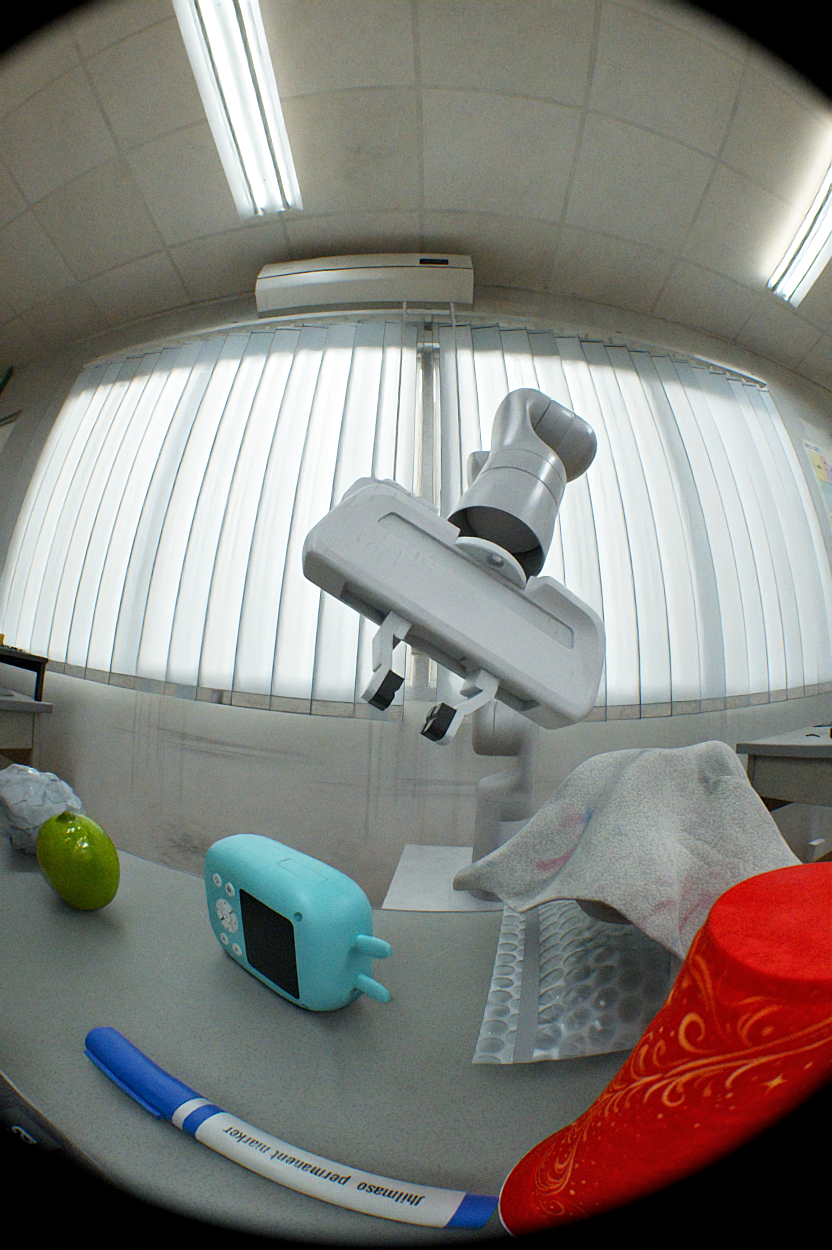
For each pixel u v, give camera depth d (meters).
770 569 1.037
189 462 1.263
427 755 1.048
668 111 0.435
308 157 0.941
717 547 1.084
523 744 0.556
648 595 1.057
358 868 0.966
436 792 1.018
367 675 1.039
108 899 0.145
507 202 1.108
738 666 0.965
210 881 0.153
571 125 0.676
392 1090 0.063
